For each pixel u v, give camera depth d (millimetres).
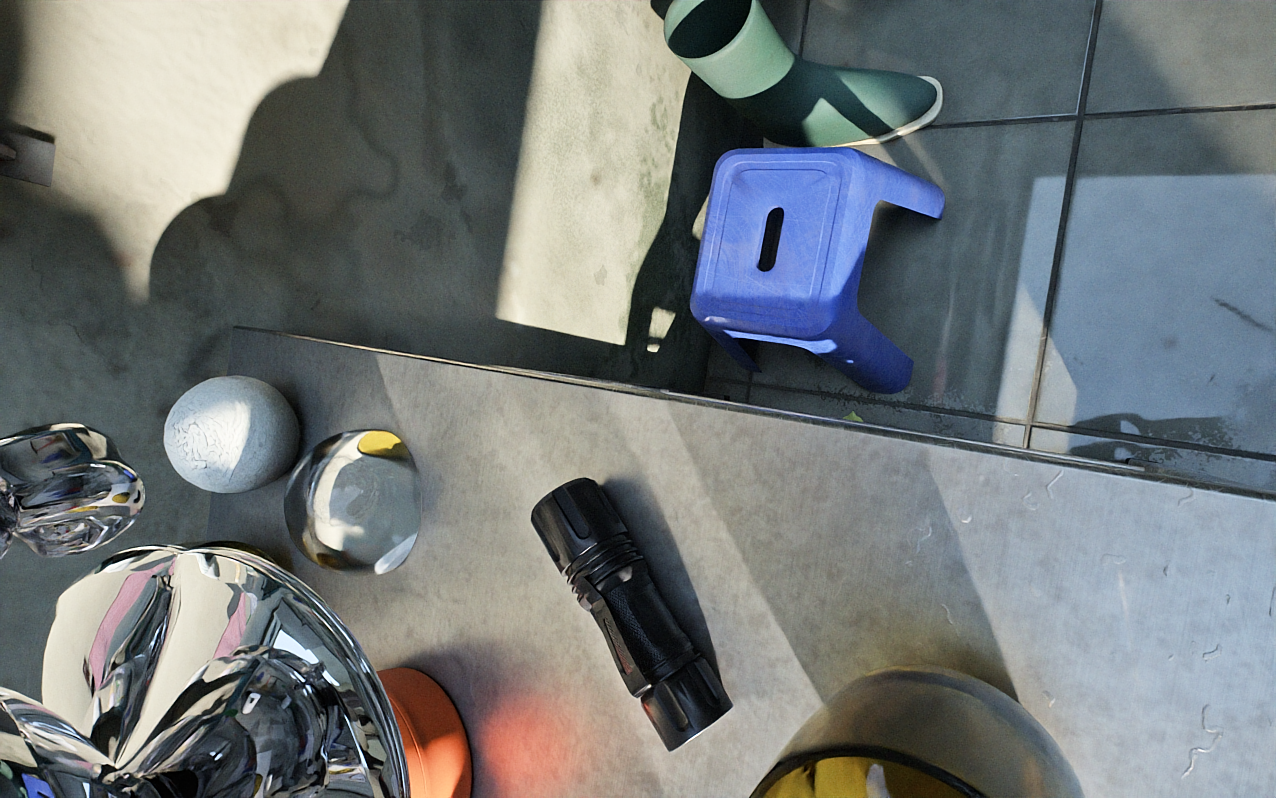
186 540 475
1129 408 814
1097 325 835
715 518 262
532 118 699
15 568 396
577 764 290
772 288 787
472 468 332
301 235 513
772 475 250
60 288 396
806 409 1026
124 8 401
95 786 59
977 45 922
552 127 726
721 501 261
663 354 992
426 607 344
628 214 868
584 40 750
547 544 269
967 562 214
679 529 270
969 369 910
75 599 93
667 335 994
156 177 428
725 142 1058
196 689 81
